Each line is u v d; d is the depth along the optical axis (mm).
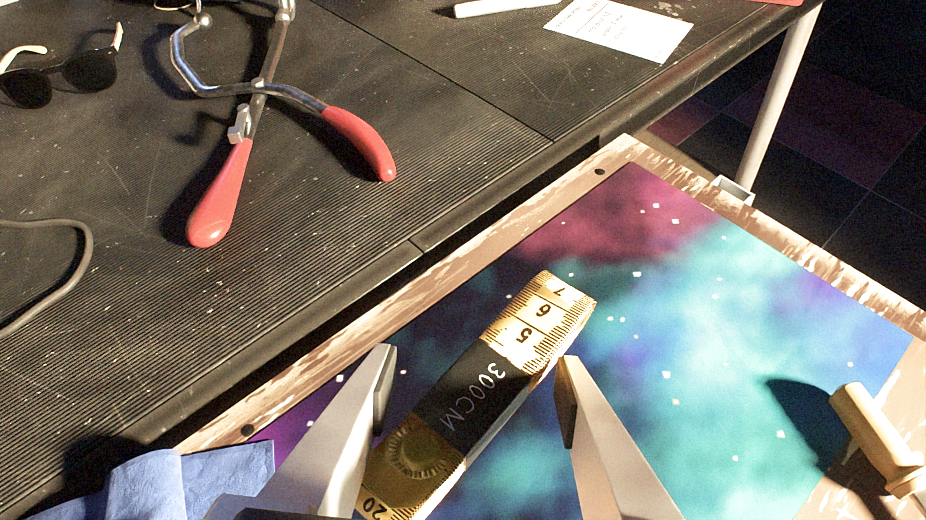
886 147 1716
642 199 491
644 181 505
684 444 354
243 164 540
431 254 486
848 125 1790
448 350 405
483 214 506
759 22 700
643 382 383
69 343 433
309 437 130
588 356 398
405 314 427
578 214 482
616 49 662
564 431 166
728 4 730
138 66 693
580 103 598
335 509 119
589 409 152
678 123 1816
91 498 343
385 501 155
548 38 683
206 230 478
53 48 742
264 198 527
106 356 424
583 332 410
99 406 397
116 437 382
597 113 587
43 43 753
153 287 466
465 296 434
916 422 353
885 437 324
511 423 369
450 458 165
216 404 406
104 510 328
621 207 486
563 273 444
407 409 378
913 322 401
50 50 739
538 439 361
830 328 401
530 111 592
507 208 527
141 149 584
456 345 408
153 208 526
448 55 666
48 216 527
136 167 566
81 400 400
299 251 484
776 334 400
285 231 499
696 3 732
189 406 396
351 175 541
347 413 143
